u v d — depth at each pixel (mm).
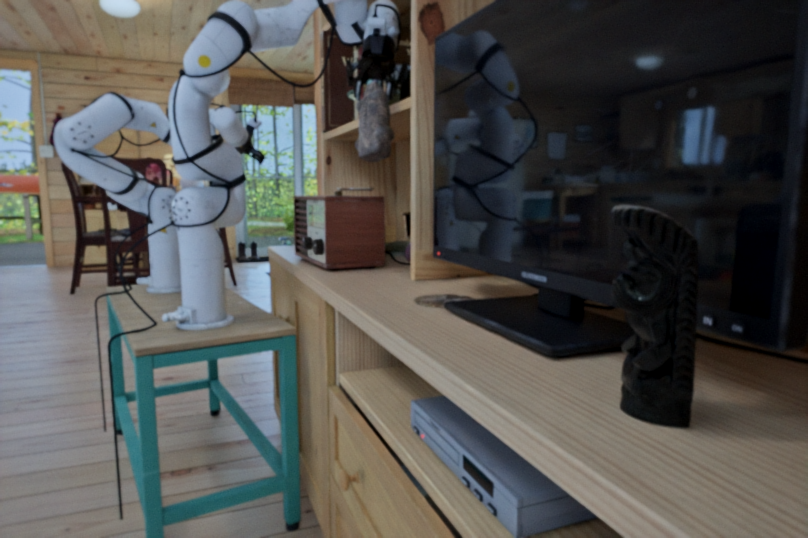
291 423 1262
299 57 5773
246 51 1155
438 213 964
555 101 646
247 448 1716
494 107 774
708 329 470
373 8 1262
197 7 4207
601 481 340
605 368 551
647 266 413
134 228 3809
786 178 402
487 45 783
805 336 419
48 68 5607
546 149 667
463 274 1132
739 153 435
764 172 417
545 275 682
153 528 1127
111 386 1174
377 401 918
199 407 2041
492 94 777
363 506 883
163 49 5454
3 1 4079
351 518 937
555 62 643
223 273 1263
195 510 1170
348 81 1172
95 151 1535
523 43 701
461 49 856
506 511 560
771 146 411
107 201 3712
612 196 567
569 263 637
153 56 5738
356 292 964
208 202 1206
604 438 395
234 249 6483
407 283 1059
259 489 1241
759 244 423
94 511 1377
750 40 422
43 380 2329
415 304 862
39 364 2544
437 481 665
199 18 4475
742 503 313
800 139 393
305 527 1313
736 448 380
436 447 719
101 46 5344
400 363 1106
